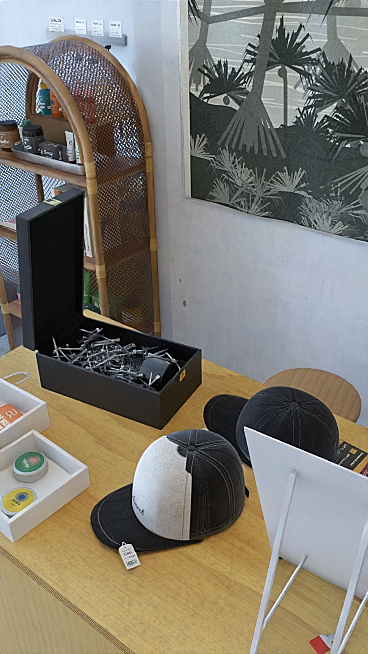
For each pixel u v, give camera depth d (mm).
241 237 2100
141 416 1284
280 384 1912
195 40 1863
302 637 893
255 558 1009
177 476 1001
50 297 1369
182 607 937
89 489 1143
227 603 941
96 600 950
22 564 1012
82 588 968
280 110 1786
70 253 1376
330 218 1833
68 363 1321
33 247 1250
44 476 1164
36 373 1454
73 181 2026
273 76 1751
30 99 2407
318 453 1124
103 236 2113
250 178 1935
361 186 1736
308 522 847
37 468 1151
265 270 2097
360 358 2009
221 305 2295
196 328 2433
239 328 2288
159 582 974
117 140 2222
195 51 1879
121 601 947
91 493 1134
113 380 1273
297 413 1146
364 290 1892
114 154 2034
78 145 1946
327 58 1632
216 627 909
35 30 3055
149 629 908
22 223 1184
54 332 1410
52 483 1148
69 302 1446
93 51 2074
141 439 1255
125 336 1447
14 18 3110
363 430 1265
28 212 1199
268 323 2189
